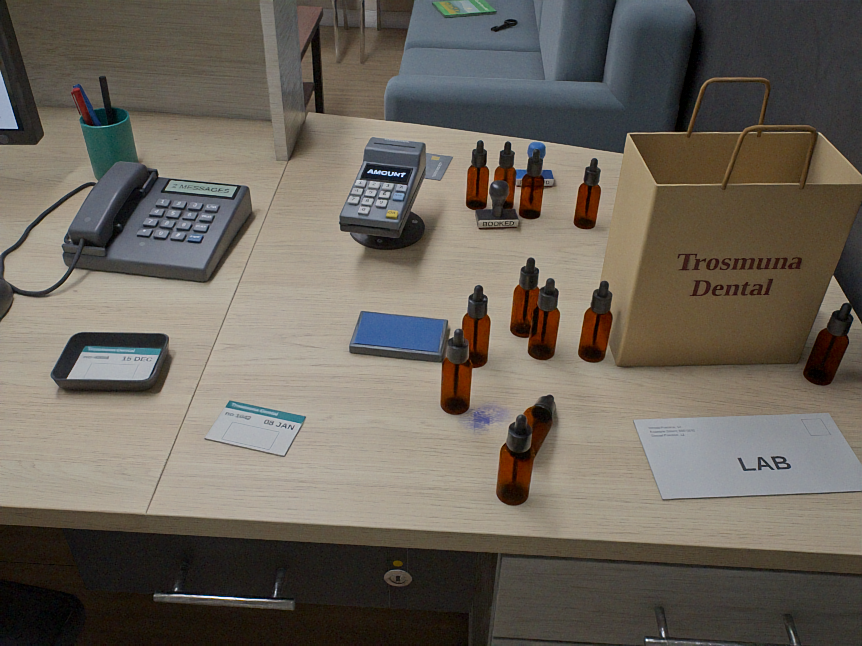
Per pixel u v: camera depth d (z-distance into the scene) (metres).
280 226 1.195
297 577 0.856
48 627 1.000
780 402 0.924
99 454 0.843
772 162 0.941
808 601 0.814
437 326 0.999
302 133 1.437
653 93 1.943
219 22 1.375
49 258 1.119
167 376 0.937
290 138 1.364
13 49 1.137
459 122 2.014
